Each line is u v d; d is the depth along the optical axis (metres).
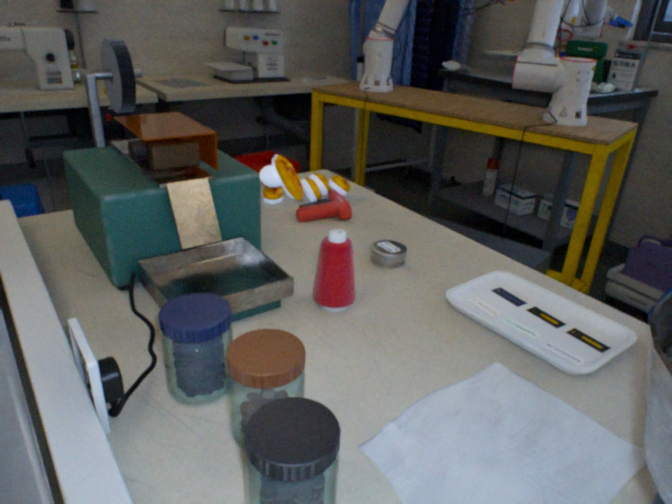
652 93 2.432
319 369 0.639
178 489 0.478
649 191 2.608
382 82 2.307
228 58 2.994
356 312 0.758
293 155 3.491
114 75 0.917
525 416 0.579
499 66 3.153
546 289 0.804
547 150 3.015
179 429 0.542
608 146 1.684
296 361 0.488
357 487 0.489
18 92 2.189
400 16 2.353
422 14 3.013
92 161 0.841
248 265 0.820
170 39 2.779
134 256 0.761
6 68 2.423
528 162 3.134
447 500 0.480
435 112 2.014
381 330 0.720
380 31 2.356
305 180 1.135
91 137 2.454
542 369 0.660
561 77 1.824
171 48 2.799
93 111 0.886
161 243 0.778
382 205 1.151
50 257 0.864
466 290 0.806
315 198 1.105
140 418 0.554
